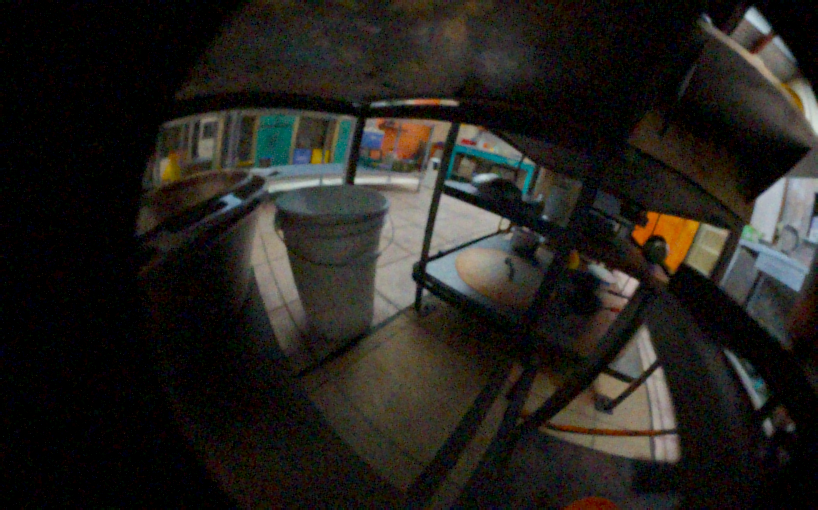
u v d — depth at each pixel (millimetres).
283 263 557
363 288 438
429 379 458
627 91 116
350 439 239
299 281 324
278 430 114
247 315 228
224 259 127
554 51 119
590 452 232
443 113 409
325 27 65
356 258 354
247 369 148
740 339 65
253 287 292
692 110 208
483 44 134
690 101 200
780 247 514
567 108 245
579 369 206
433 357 526
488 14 84
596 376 207
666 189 434
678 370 67
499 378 404
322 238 290
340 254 339
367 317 500
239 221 147
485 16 88
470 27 106
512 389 447
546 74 168
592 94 173
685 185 278
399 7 70
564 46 106
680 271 124
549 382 554
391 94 359
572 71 143
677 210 568
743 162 176
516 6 70
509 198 530
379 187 2102
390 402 360
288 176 920
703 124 206
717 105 147
